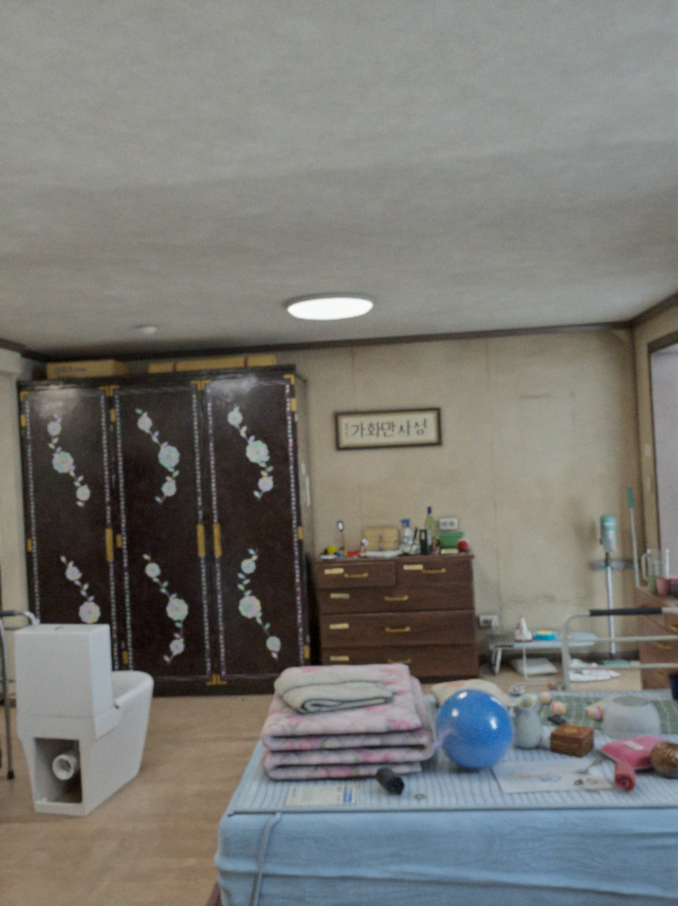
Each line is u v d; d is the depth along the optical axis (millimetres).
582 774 2239
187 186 2284
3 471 5002
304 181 2294
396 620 4977
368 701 2434
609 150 2178
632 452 5338
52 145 1945
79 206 2407
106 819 3331
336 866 2067
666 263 3625
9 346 4820
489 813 2065
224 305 4053
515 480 5407
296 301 3961
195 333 4880
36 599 5069
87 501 5039
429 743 2273
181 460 4984
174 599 4989
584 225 2917
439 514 5453
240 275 3415
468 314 4718
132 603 5013
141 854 3015
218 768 3820
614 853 2013
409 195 2469
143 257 3036
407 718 2307
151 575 5002
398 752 2280
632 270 3736
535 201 2598
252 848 2087
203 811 3358
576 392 5371
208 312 4219
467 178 2342
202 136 1939
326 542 5523
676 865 1998
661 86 1799
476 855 2039
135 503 5011
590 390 5362
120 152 2011
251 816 2119
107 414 5027
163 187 2281
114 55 1536
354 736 2304
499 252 3254
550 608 5387
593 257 3430
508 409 5411
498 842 2037
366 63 1620
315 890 2072
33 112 1761
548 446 5387
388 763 2301
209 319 4427
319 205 2521
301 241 2929
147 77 1630
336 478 5517
